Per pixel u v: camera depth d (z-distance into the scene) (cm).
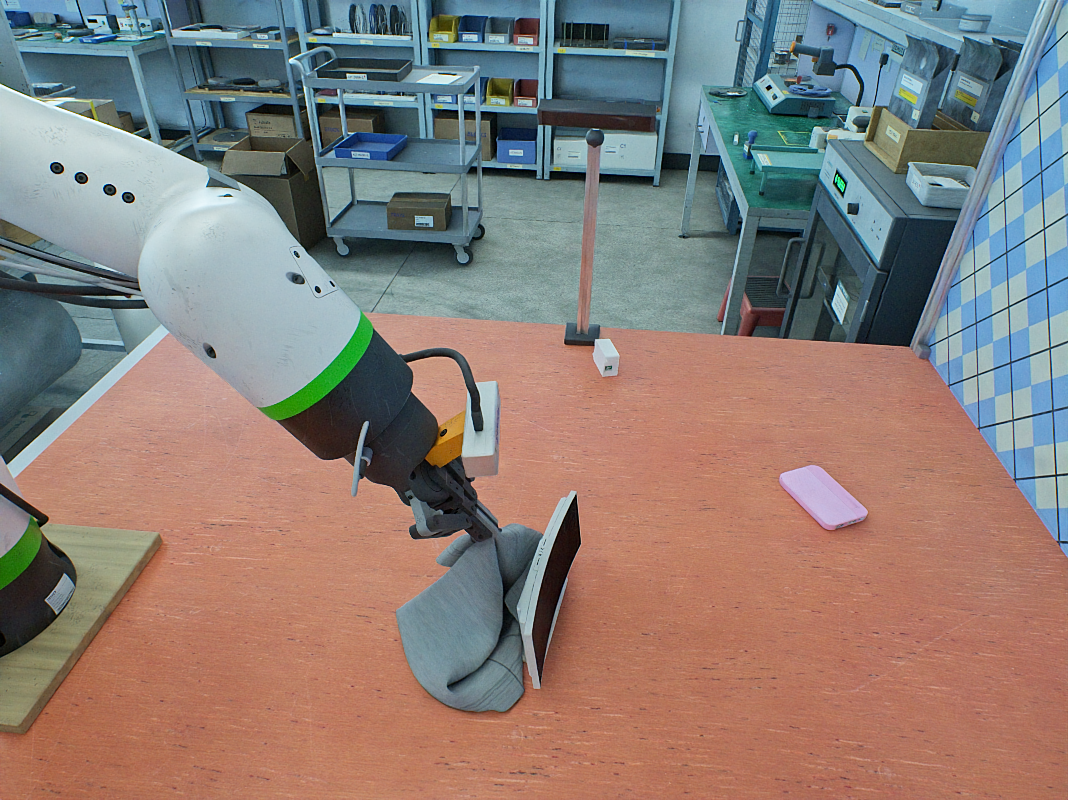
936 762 61.9
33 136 47.8
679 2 407.6
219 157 502.2
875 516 87.2
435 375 111.2
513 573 70.0
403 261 362.4
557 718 64.5
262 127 481.0
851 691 67.4
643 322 314.3
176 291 42.3
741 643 71.5
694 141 366.8
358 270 352.3
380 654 69.5
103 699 65.0
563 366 114.2
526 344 119.7
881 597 76.8
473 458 52.7
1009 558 81.9
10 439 200.8
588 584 77.4
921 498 90.1
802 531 84.8
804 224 209.3
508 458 94.8
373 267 355.6
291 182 345.7
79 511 84.8
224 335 44.4
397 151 346.9
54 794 58.0
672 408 105.2
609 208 434.0
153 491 87.9
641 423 101.9
